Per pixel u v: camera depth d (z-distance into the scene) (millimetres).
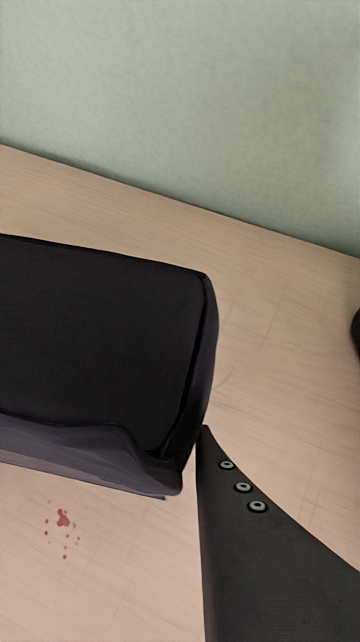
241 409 317
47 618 255
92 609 257
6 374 105
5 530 279
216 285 372
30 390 103
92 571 267
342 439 305
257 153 359
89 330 111
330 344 342
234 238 398
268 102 320
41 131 448
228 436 307
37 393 103
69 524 280
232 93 327
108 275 120
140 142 403
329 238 399
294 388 324
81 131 424
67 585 263
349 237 388
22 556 272
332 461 297
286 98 312
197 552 271
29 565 269
